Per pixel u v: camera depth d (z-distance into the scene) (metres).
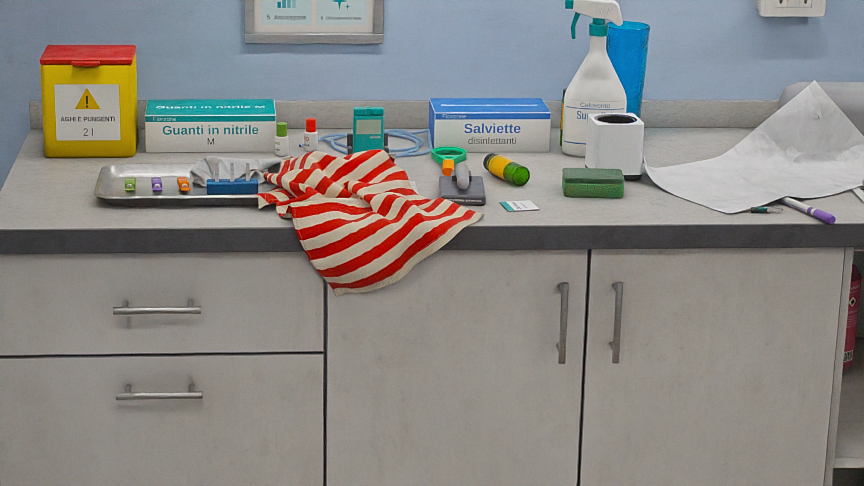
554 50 3.332
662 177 3.042
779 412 2.925
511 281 2.819
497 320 2.835
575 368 2.871
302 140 3.239
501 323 2.838
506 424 2.889
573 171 2.954
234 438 2.854
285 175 2.848
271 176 2.878
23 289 2.753
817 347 2.897
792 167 3.126
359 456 2.882
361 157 2.896
